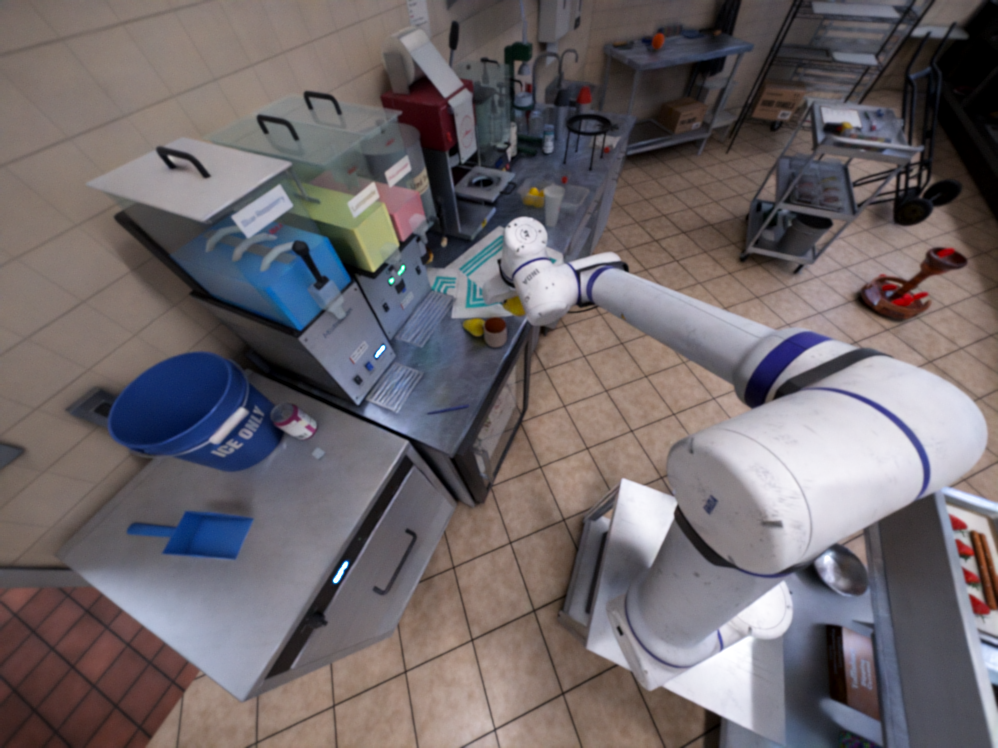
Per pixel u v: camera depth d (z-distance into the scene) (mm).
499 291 896
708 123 3549
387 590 987
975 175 3265
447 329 1203
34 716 1331
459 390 1062
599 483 1771
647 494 1040
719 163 3572
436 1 1264
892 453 247
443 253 1440
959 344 2203
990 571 753
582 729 1271
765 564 246
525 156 1898
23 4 525
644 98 3504
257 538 766
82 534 781
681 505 328
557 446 1889
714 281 2587
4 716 1333
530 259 718
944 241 2777
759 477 237
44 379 676
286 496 816
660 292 553
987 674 566
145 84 668
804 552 237
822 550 274
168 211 518
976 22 3874
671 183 3378
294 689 1355
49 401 693
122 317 753
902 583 724
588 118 1766
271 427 855
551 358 2225
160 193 540
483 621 1461
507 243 717
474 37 1532
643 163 3614
